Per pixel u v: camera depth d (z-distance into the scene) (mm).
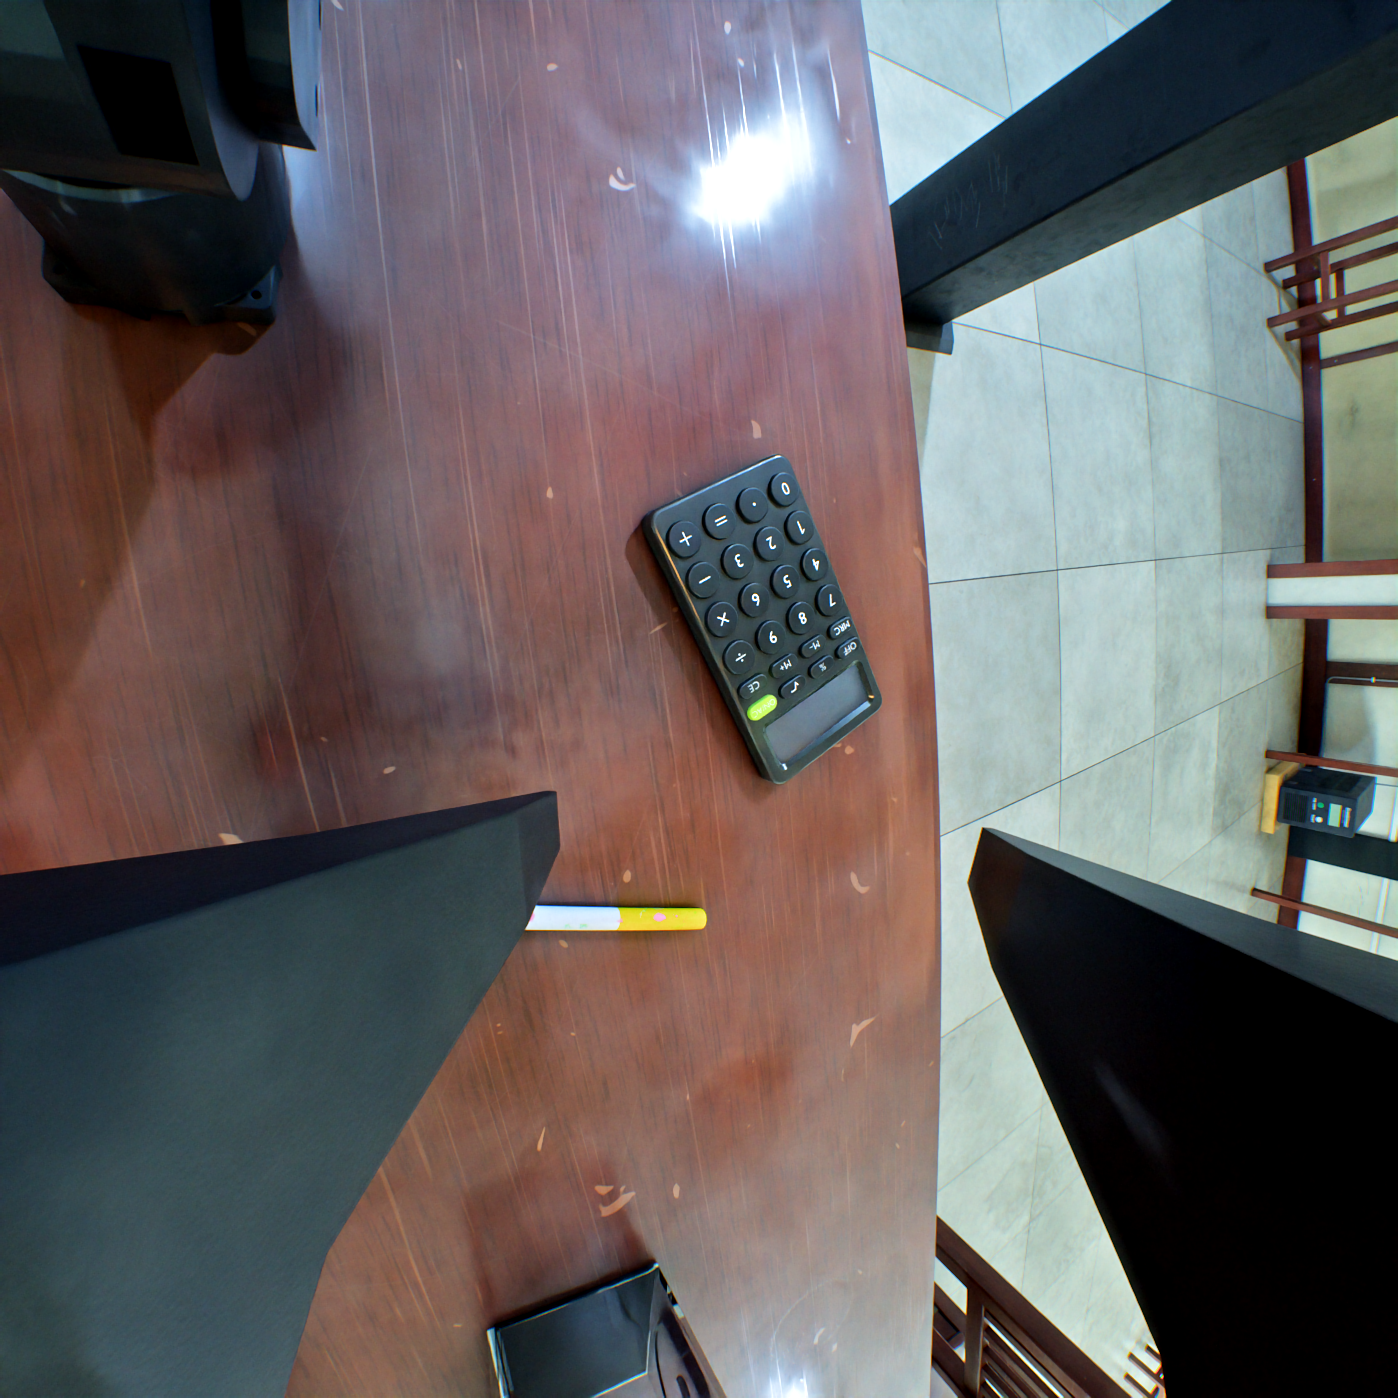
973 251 964
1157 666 1906
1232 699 2284
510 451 193
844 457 258
